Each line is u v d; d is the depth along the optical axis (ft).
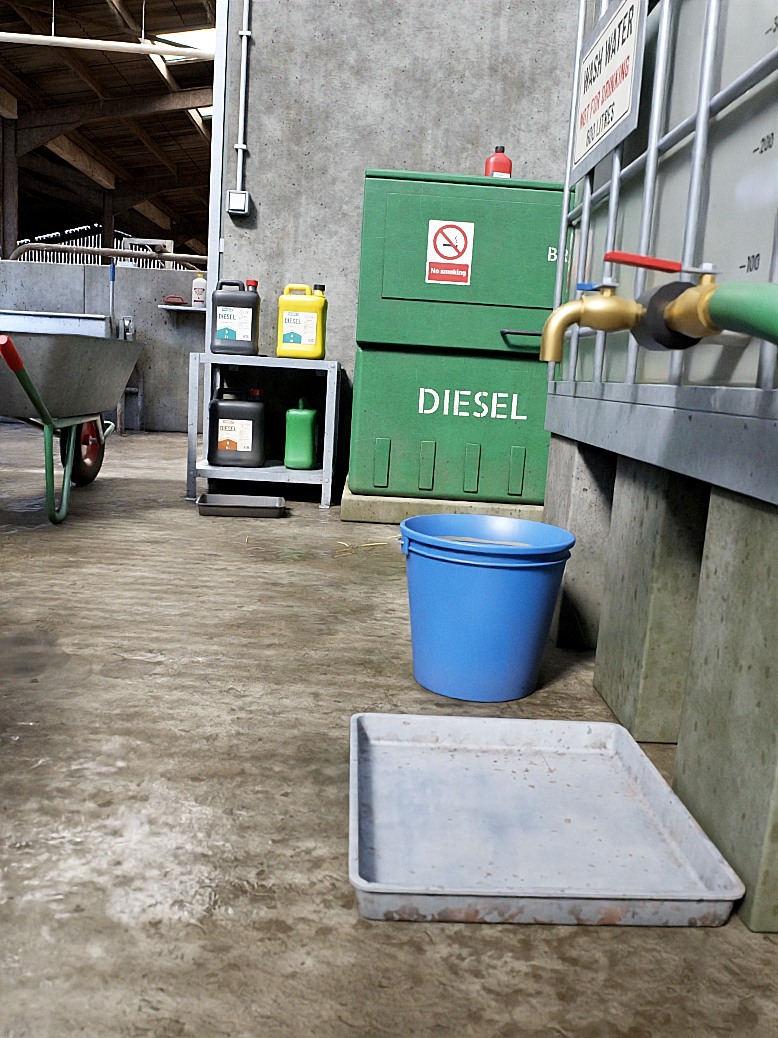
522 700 4.534
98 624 5.368
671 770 3.787
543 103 11.336
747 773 2.730
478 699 4.460
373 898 2.574
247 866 2.857
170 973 2.318
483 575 4.249
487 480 9.713
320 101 11.273
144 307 20.097
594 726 3.895
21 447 15.242
